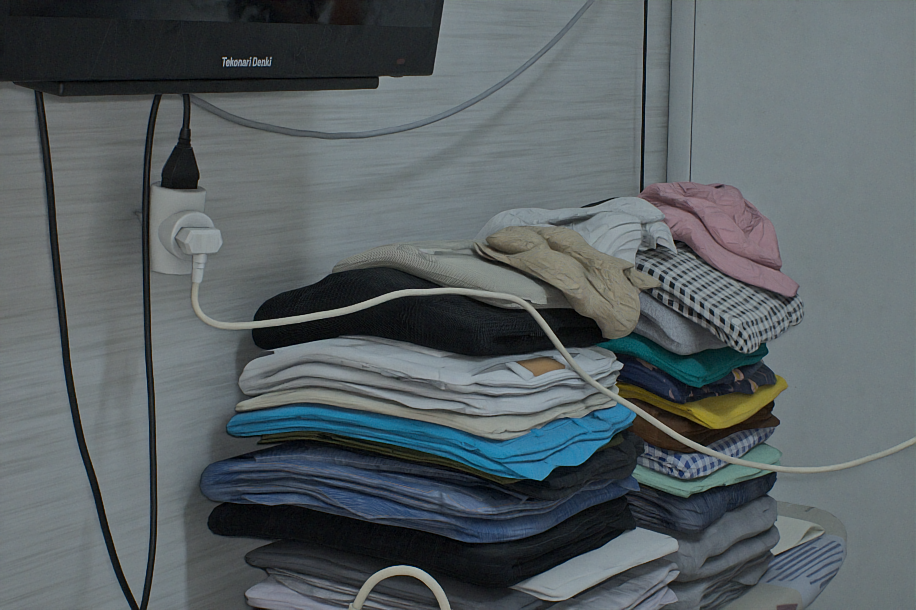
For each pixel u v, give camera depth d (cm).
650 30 249.2
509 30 217.6
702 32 252.0
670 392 189.2
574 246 181.1
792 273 249.1
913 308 241.0
